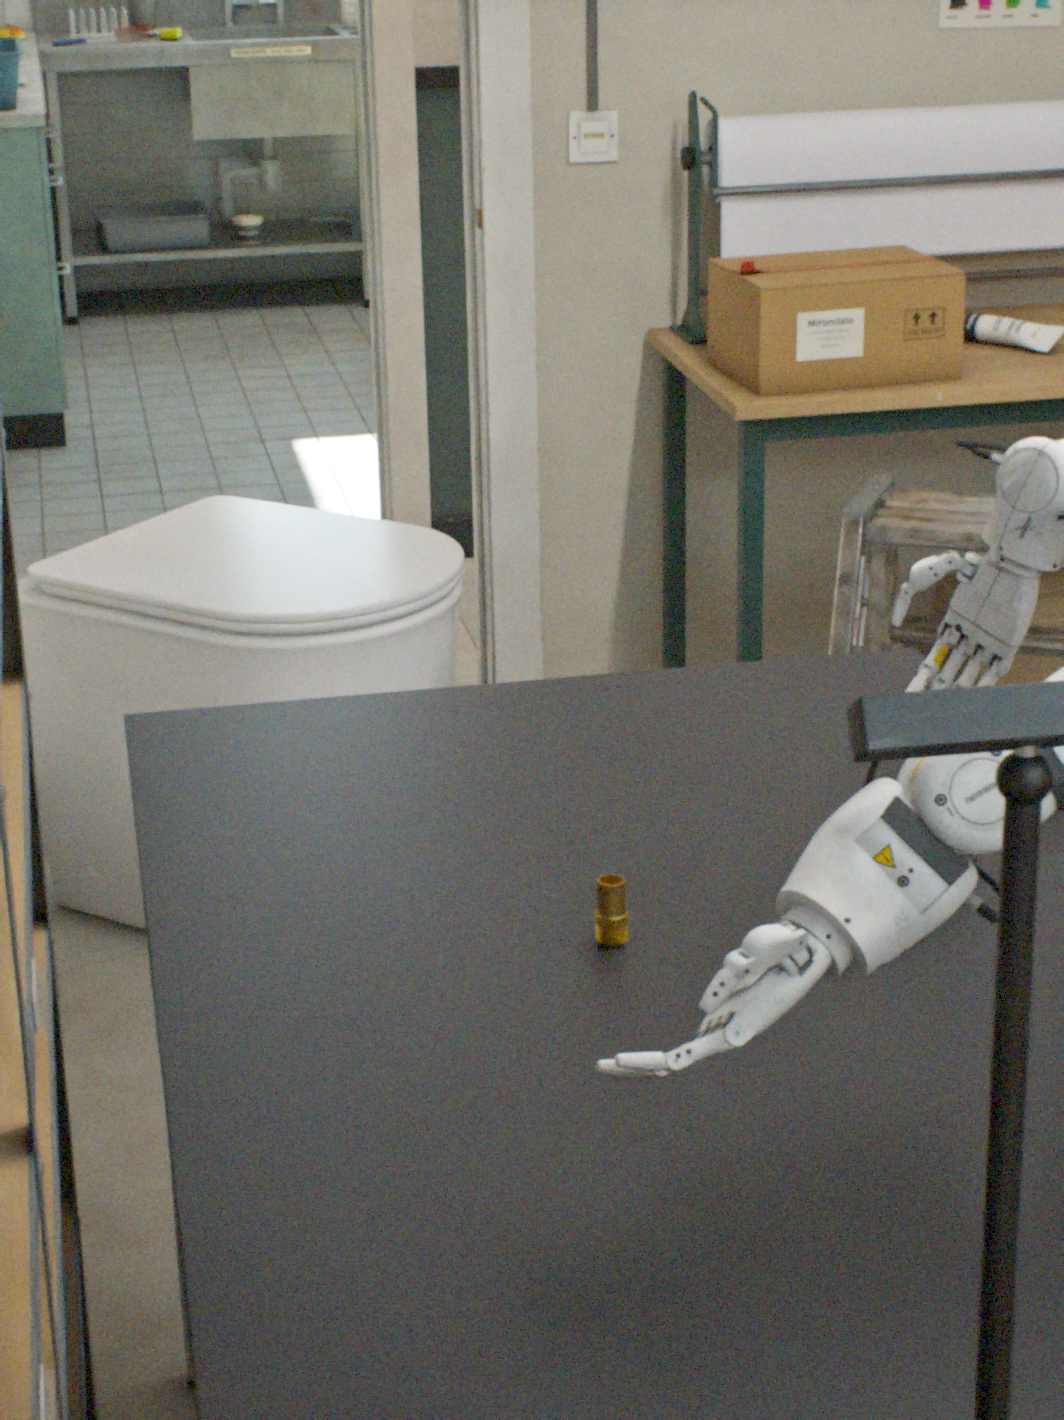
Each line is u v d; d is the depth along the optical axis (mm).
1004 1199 1292
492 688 2705
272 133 8352
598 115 4257
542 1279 1654
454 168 5595
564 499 4491
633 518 4529
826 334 3900
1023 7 4341
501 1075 1910
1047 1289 1632
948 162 4238
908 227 4263
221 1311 1627
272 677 3659
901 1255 1672
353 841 2329
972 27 4335
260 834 2349
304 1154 1808
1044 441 2304
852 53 4313
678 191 4338
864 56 4319
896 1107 1854
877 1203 1732
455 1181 1769
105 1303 3074
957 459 4611
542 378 4406
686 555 4573
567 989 2041
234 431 7072
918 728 1186
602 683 2713
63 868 4095
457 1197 1750
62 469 6725
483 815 2381
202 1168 1793
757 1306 1620
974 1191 1744
